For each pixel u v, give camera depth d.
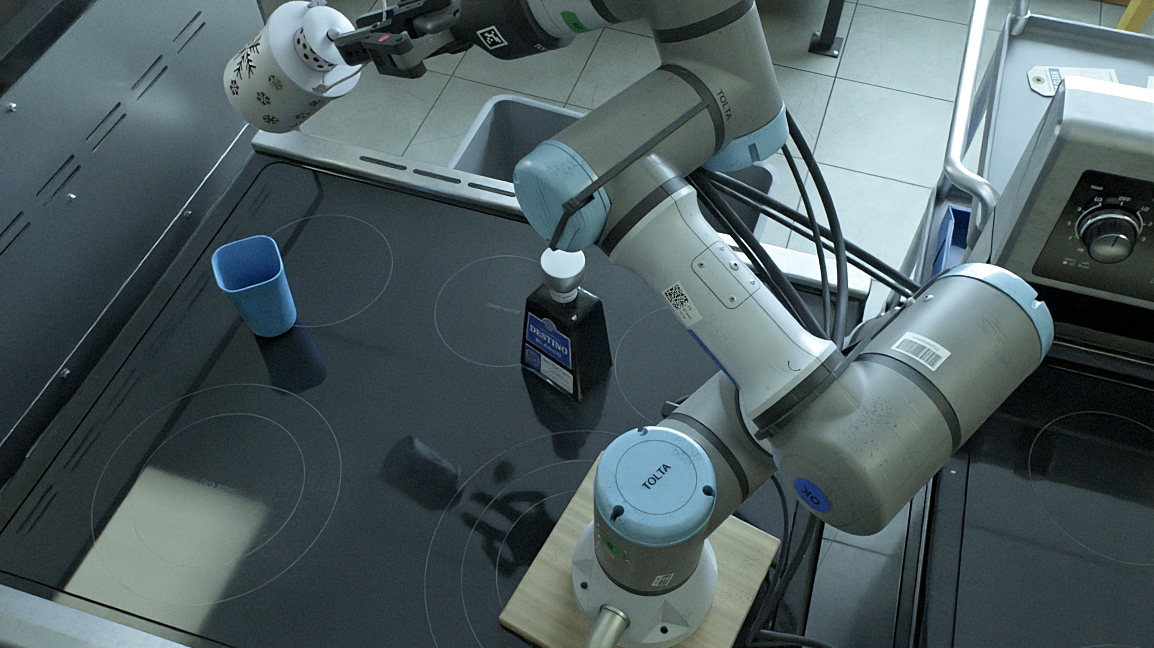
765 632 0.831
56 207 0.979
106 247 1.065
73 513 0.918
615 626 0.792
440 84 2.613
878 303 2.198
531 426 0.974
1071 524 0.918
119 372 1.009
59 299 1.017
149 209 1.117
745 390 0.531
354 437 0.966
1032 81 1.366
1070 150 0.838
